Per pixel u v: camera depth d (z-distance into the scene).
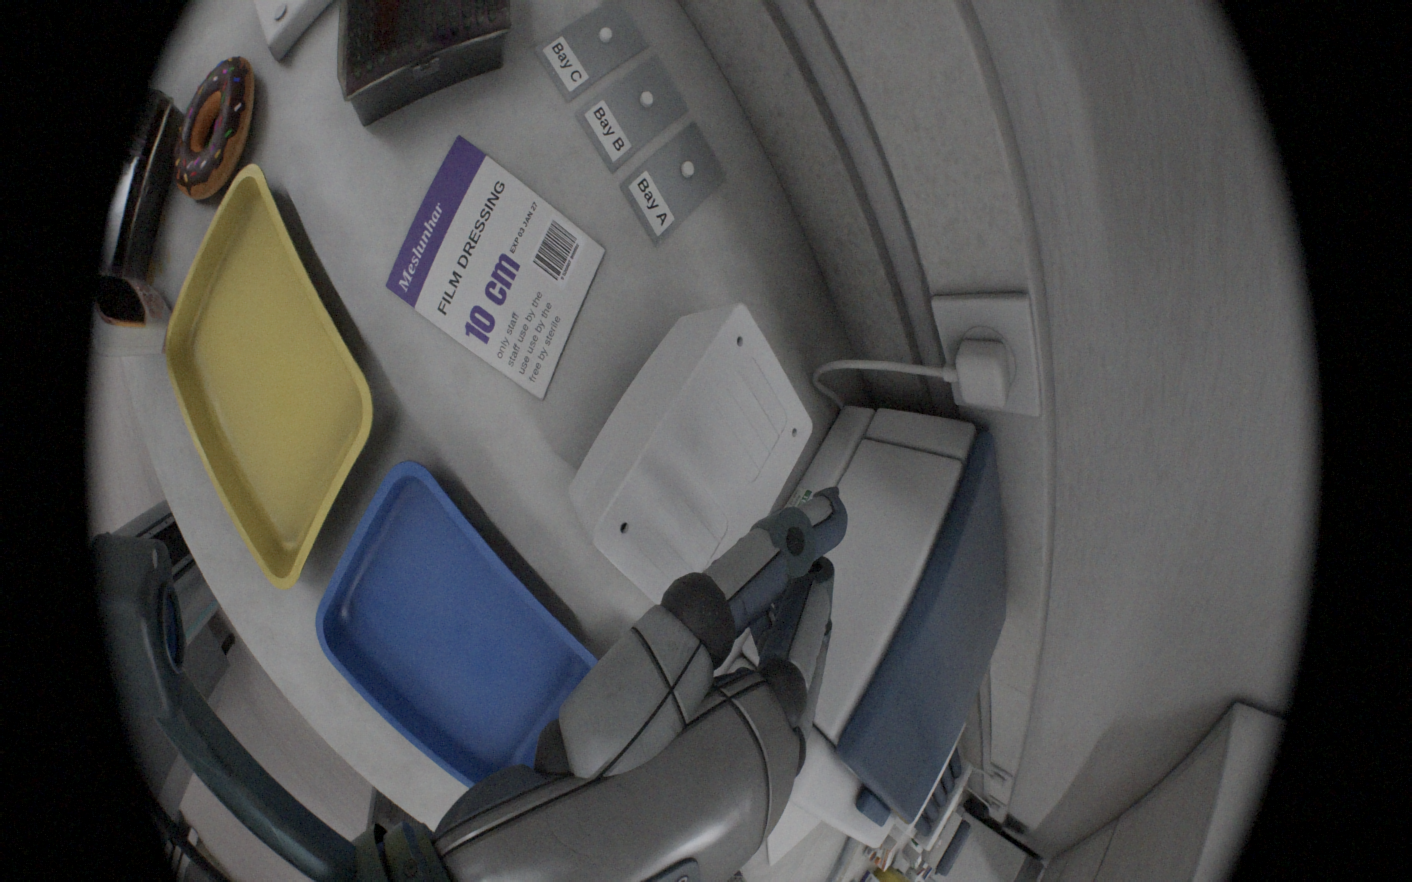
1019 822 1.045
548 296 0.261
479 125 0.218
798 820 0.490
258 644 0.149
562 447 0.281
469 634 0.253
